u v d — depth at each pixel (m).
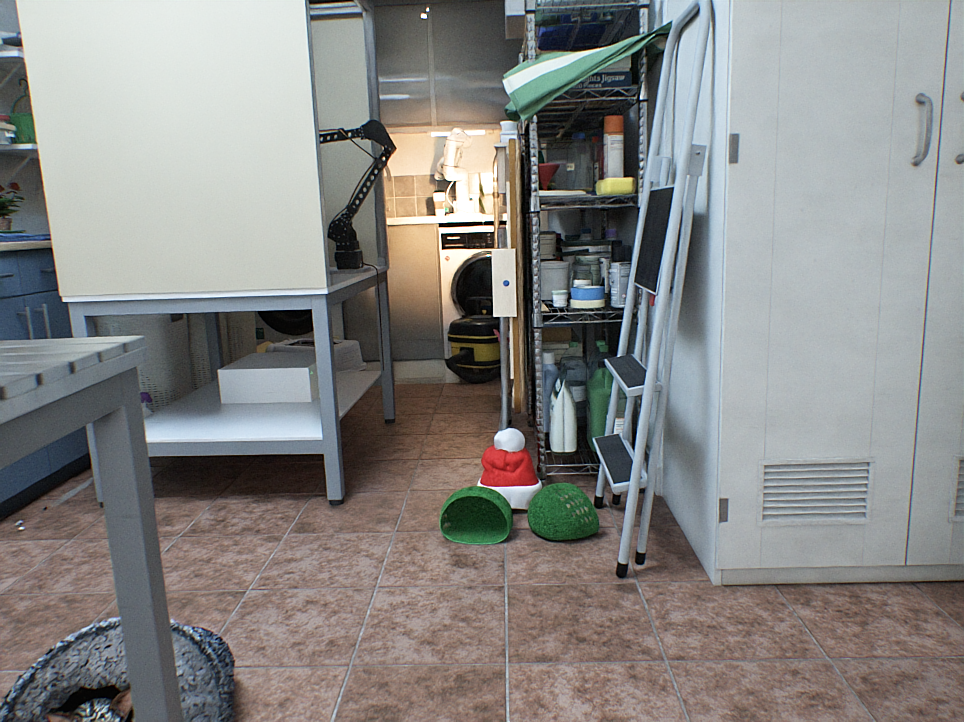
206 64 2.114
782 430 1.675
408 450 2.906
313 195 2.166
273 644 1.602
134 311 2.290
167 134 2.161
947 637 1.532
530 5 2.098
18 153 2.906
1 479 2.315
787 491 1.701
